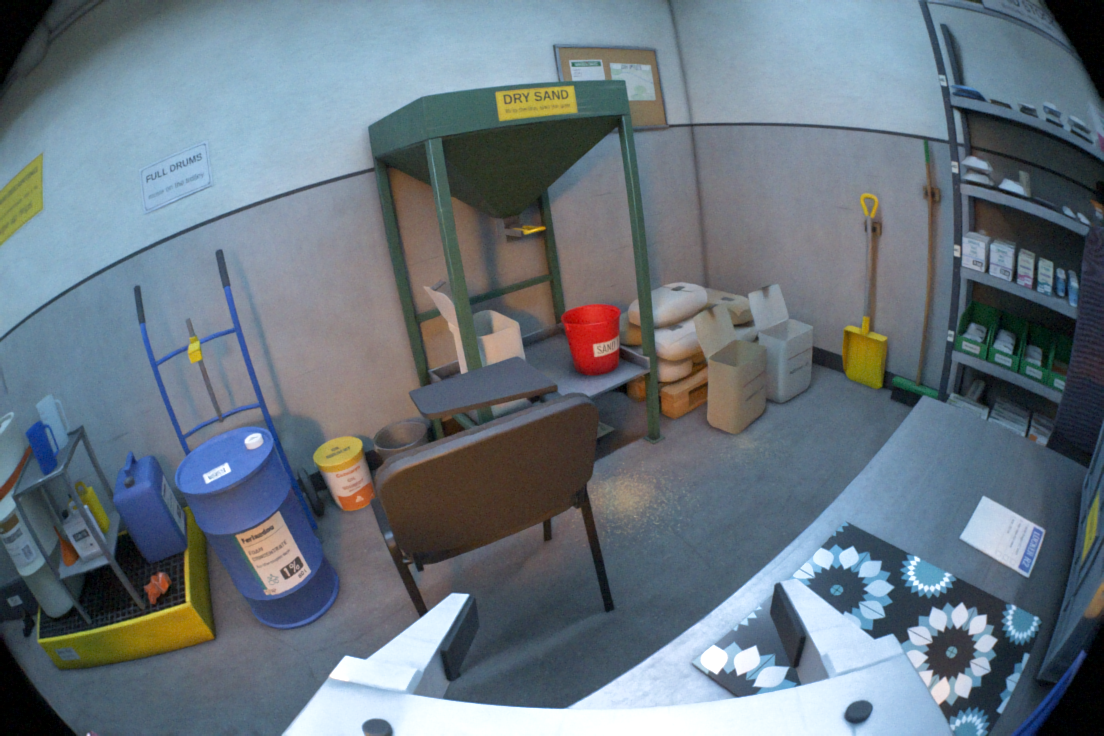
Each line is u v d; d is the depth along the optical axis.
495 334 1.846
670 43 2.643
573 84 1.640
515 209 1.975
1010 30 0.838
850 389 2.411
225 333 1.640
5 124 0.672
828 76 1.971
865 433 2.049
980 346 1.447
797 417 2.285
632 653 1.324
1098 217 0.680
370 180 2.044
